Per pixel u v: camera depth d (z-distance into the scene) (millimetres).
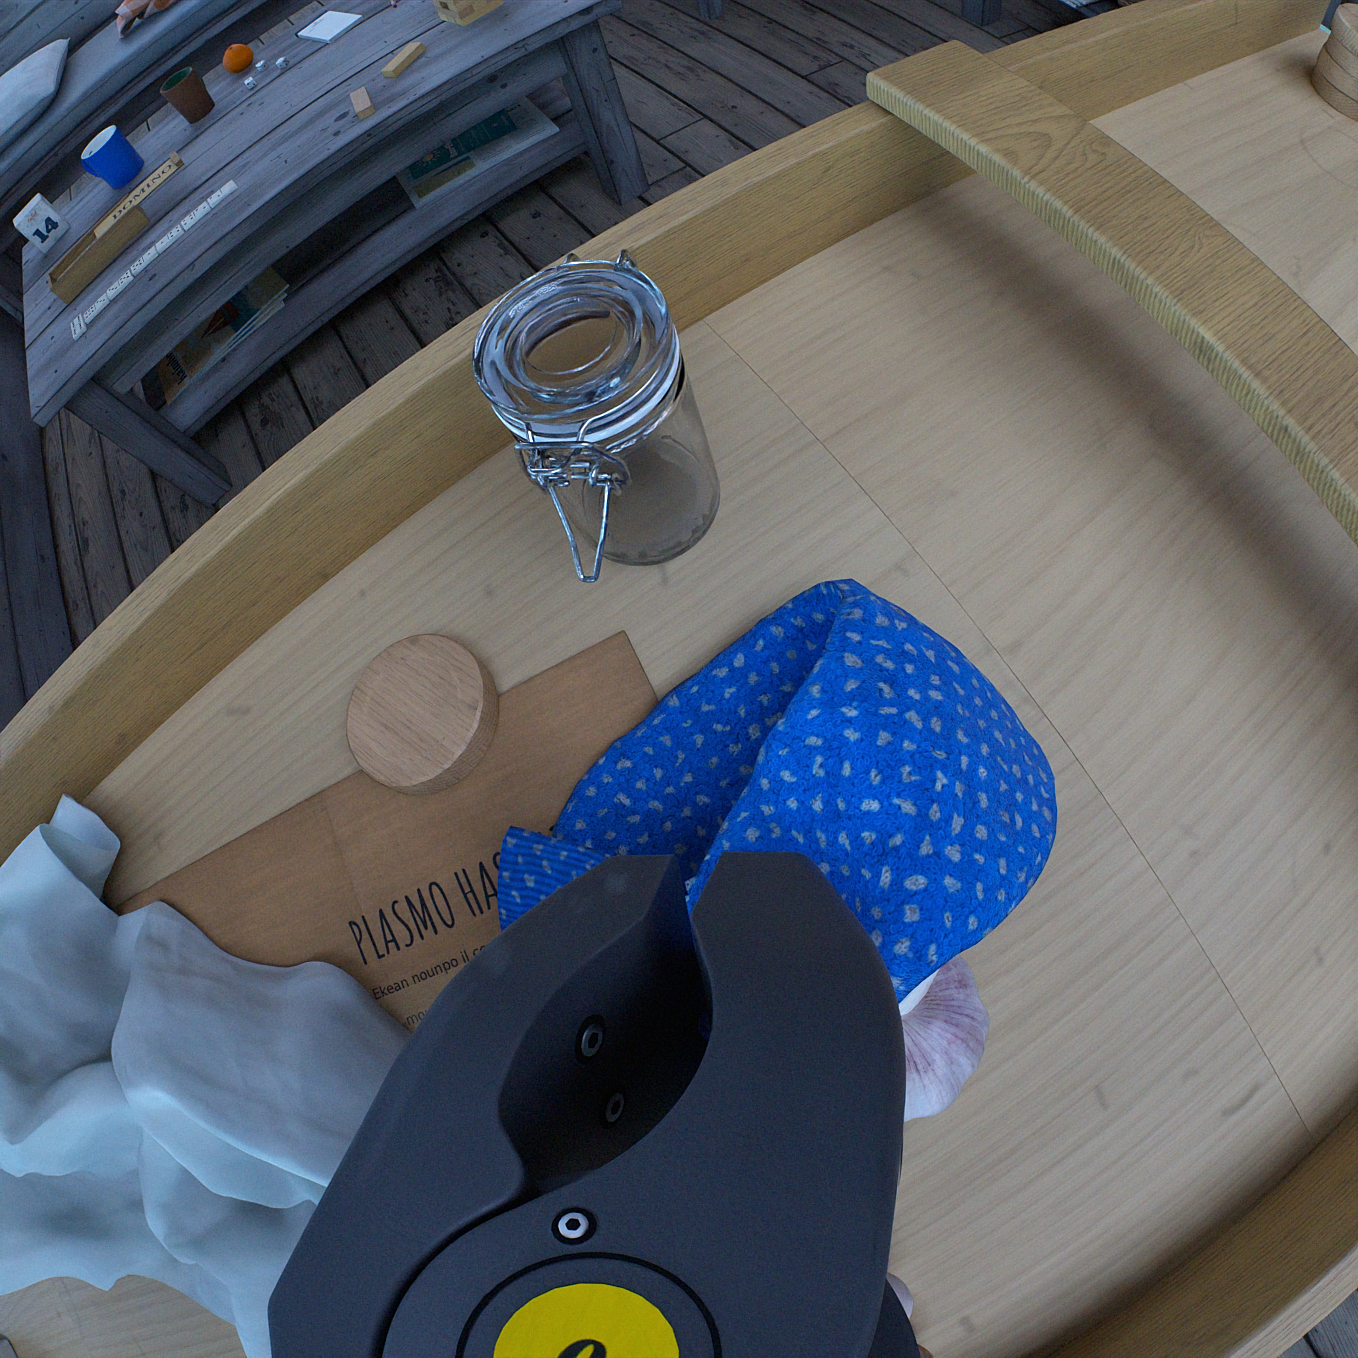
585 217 1330
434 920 251
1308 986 194
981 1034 188
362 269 1232
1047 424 259
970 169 290
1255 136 275
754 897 130
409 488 283
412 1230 73
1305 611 223
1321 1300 124
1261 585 229
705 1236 70
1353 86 251
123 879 284
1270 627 225
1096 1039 207
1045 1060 209
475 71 903
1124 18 243
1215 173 274
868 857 177
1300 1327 124
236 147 969
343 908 258
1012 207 285
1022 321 271
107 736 280
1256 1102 188
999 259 279
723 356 289
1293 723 216
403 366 249
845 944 112
